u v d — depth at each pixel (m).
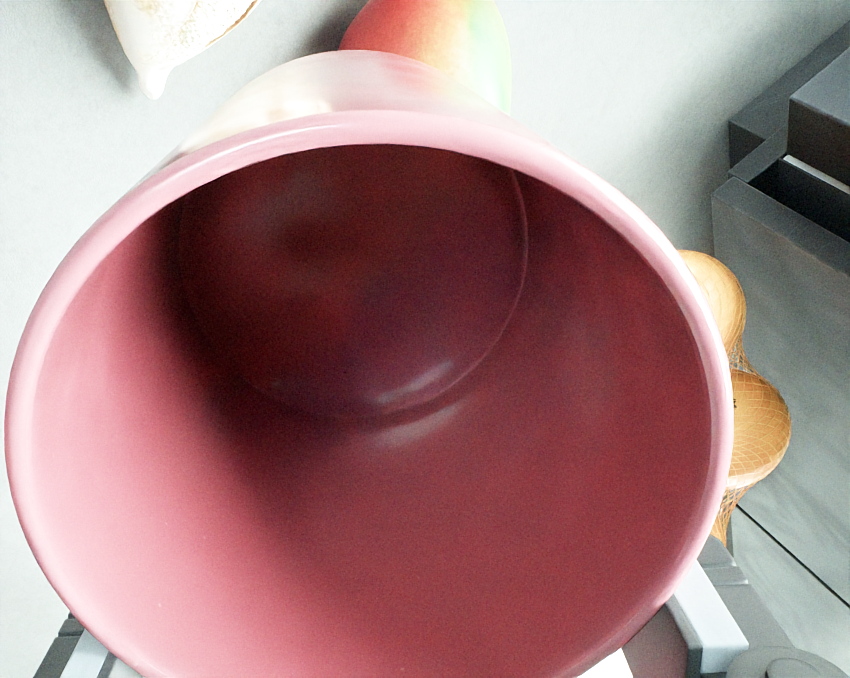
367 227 0.161
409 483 0.158
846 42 0.455
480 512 0.139
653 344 0.094
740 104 0.468
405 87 0.085
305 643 0.119
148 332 0.138
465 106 0.078
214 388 0.165
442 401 0.179
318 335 0.174
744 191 0.423
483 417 0.161
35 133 0.291
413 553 0.138
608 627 0.099
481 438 0.156
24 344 0.076
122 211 0.069
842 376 0.446
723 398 0.079
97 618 0.096
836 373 0.450
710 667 0.088
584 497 0.117
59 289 0.073
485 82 0.281
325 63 0.119
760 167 0.424
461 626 0.119
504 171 0.156
